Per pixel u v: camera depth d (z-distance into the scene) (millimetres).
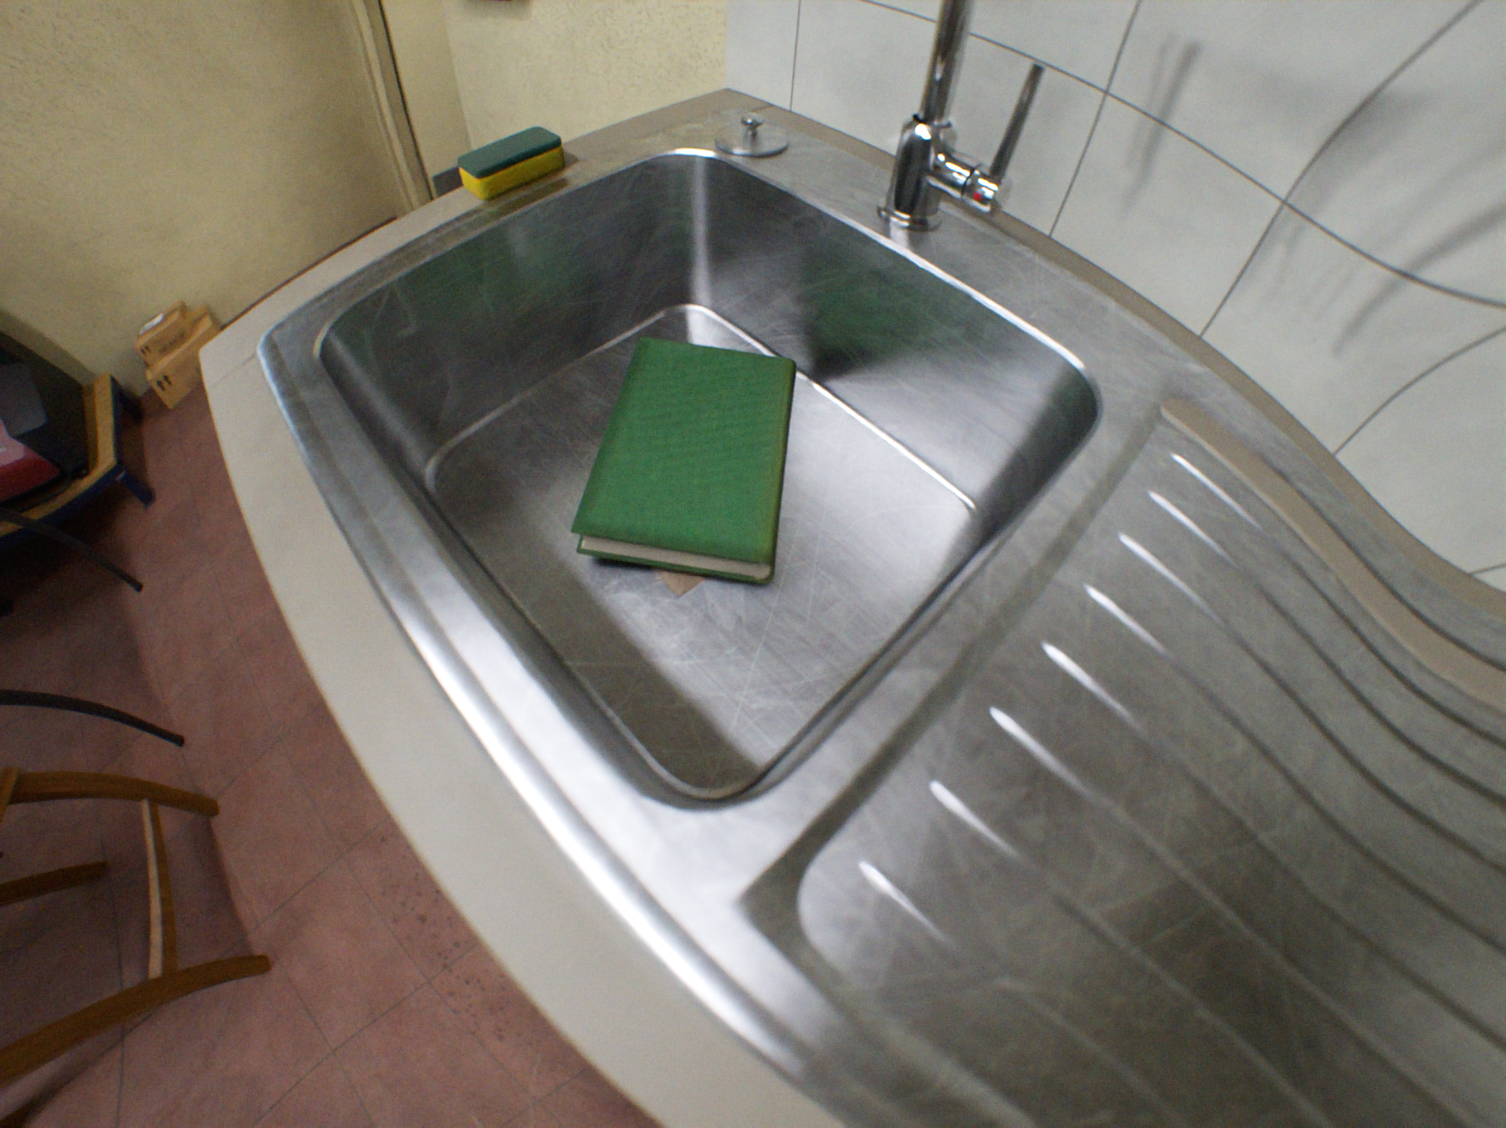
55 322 1231
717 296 605
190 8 1079
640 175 490
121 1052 720
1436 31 205
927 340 449
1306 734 244
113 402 1285
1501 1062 174
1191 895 207
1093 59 313
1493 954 190
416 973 853
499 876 210
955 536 494
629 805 225
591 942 199
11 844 861
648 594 458
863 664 436
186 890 843
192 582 1213
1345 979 182
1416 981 182
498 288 465
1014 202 449
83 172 1116
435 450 516
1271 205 284
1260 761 238
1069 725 251
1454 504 282
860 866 221
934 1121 160
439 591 268
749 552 430
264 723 1062
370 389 423
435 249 406
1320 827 216
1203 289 370
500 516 489
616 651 434
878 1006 192
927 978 198
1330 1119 161
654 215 531
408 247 407
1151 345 381
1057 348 373
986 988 195
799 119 538
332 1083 711
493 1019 827
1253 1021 174
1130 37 280
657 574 466
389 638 257
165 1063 712
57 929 796
